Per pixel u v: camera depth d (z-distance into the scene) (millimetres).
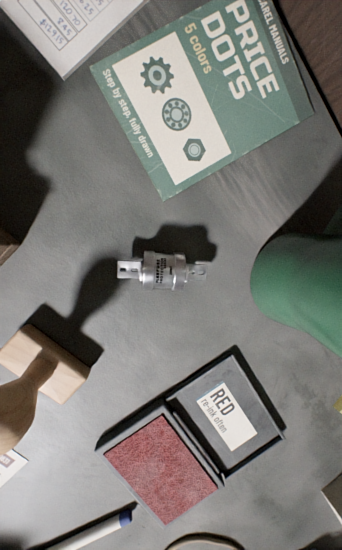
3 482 175
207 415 190
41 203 150
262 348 191
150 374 180
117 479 190
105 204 156
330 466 222
